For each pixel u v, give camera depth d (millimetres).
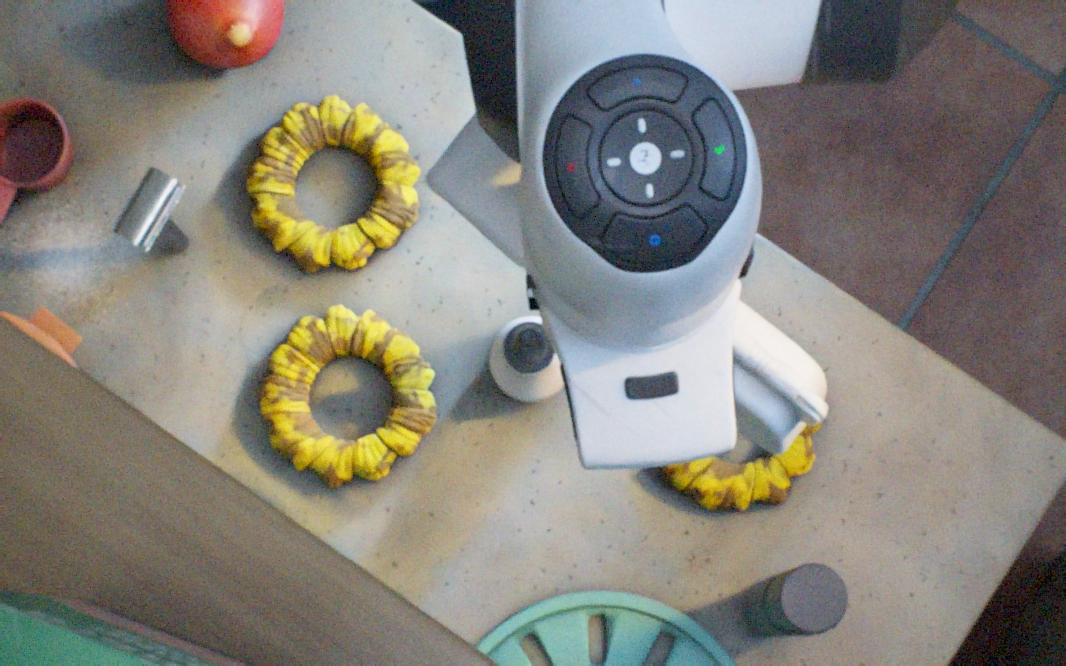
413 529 1329
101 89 1370
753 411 928
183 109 1368
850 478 1330
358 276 1351
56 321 1230
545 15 767
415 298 1349
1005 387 2100
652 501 1330
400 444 1315
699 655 1312
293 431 1317
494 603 1322
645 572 1324
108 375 1345
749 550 1325
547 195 740
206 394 1342
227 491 763
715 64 800
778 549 1324
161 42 1374
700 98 736
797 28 790
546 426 1337
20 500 763
